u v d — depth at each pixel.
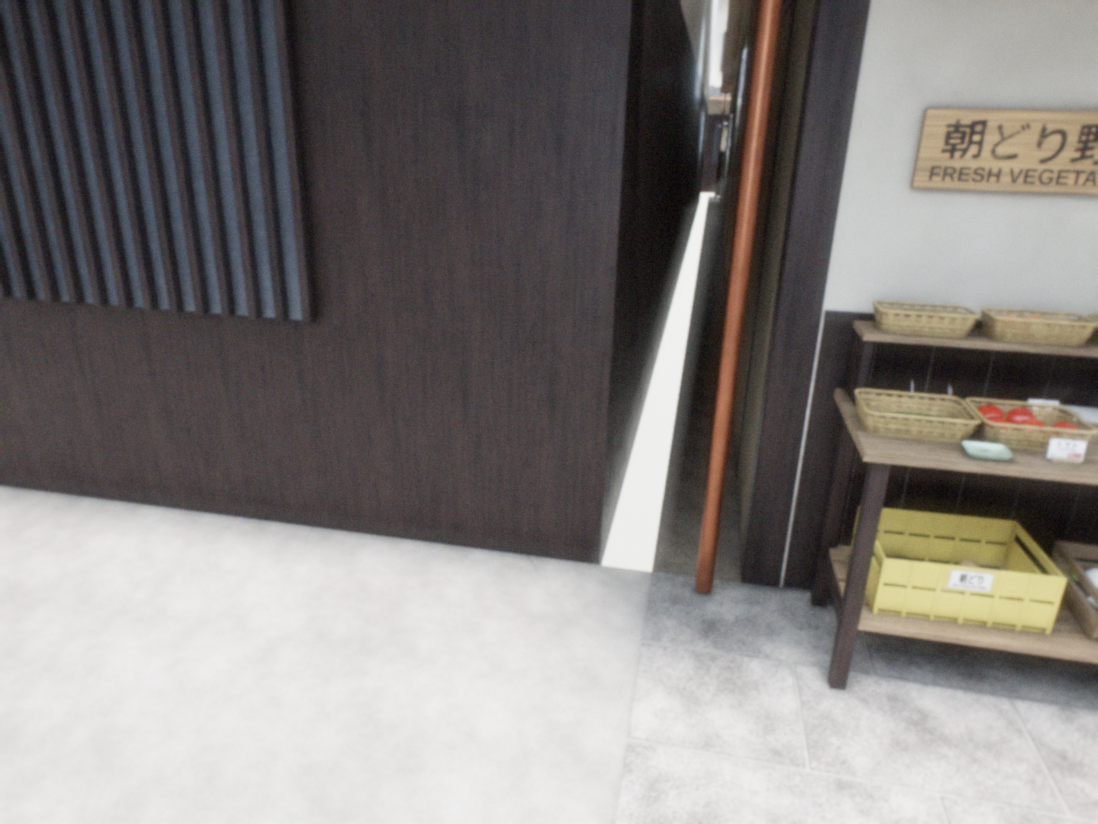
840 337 2.212
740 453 3.243
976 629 1.976
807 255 2.153
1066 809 1.717
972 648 2.250
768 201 2.977
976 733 1.925
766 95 1.932
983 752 1.865
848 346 2.216
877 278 2.141
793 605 2.432
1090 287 2.039
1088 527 2.252
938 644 2.263
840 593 2.138
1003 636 1.951
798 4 2.579
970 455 1.771
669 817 1.661
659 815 1.665
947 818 1.683
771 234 2.754
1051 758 1.854
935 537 2.359
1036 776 1.799
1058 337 1.948
